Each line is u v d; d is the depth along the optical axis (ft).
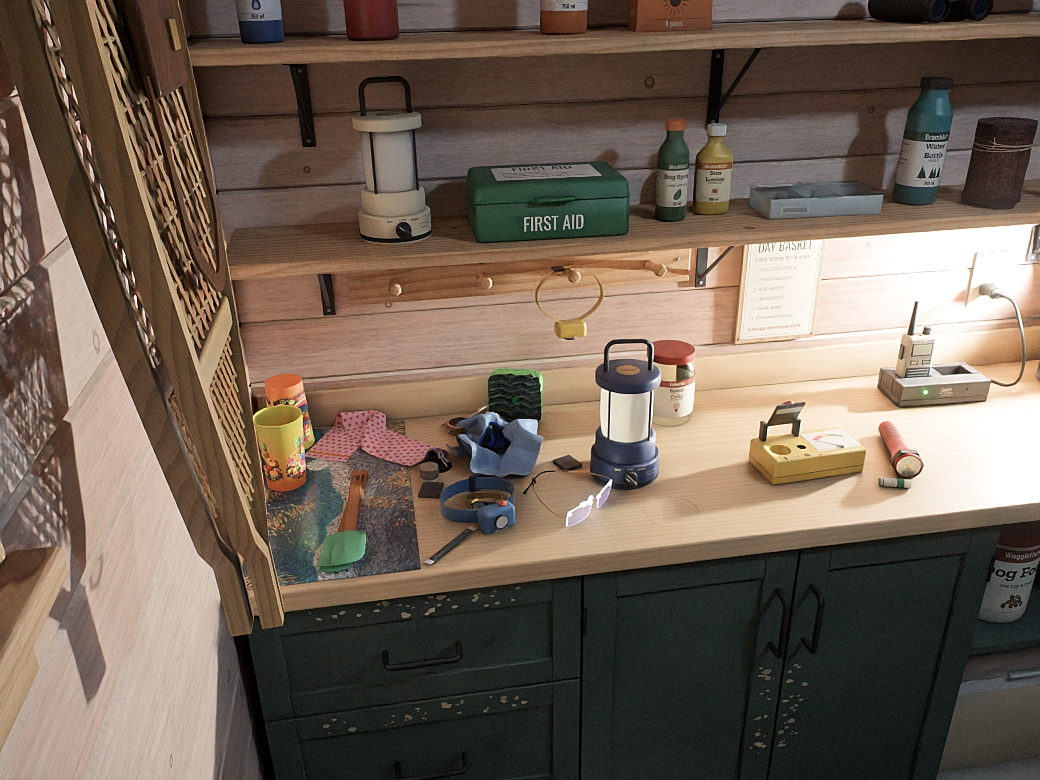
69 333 2.366
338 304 5.194
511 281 5.241
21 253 2.099
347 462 5.026
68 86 1.666
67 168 1.595
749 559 4.432
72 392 2.348
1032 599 5.488
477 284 5.212
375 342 5.335
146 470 2.967
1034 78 5.335
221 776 3.668
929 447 5.063
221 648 3.874
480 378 5.490
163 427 1.985
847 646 4.845
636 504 4.573
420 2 4.579
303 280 5.098
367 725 4.469
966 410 5.479
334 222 4.986
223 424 2.240
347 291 5.170
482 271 5.183
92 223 1.658
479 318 5.384
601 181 4.463
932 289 5.844
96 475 2.475
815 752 5.175
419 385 5.439
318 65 4.624
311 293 5.138
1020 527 5.125
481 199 4.405
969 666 5.653
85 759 2.216
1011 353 6.098
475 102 4.838
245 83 4.602
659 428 5.339
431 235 4.675
